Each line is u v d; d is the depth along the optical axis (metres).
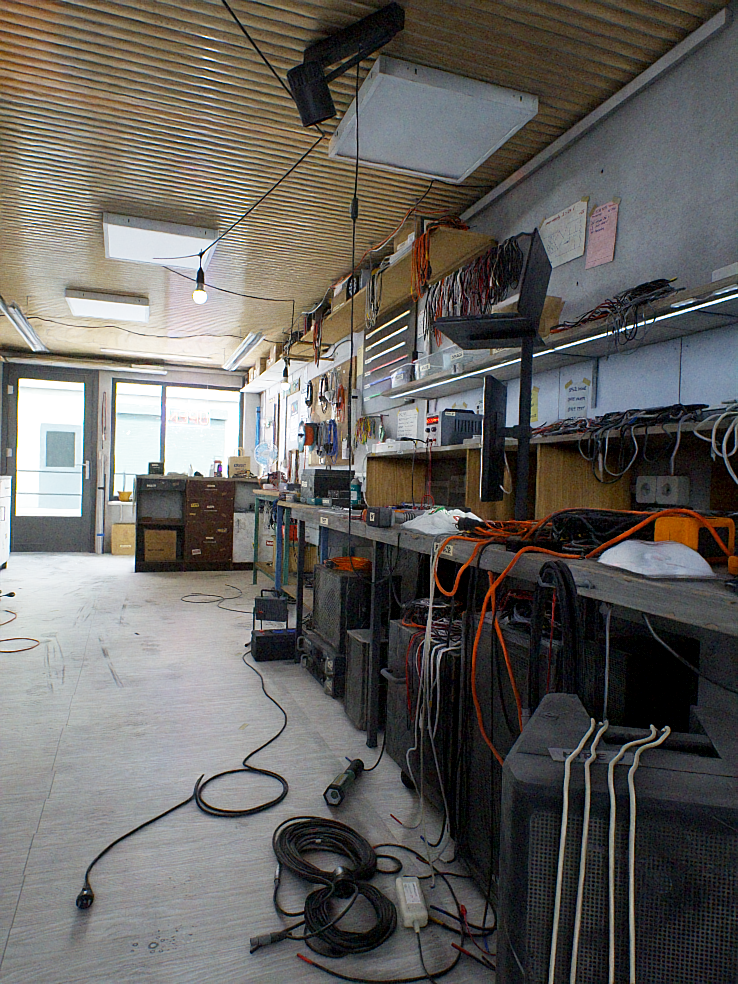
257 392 8.459
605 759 0.766
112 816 1.826
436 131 2.491
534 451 2.512
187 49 2.147
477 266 3.030
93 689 2.897
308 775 2.119
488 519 2.515
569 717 0.908
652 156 2.131
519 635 1.417
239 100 2.426
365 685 2.497
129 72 2.281
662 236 2.082
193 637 3.894
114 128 2.653
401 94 2.262
